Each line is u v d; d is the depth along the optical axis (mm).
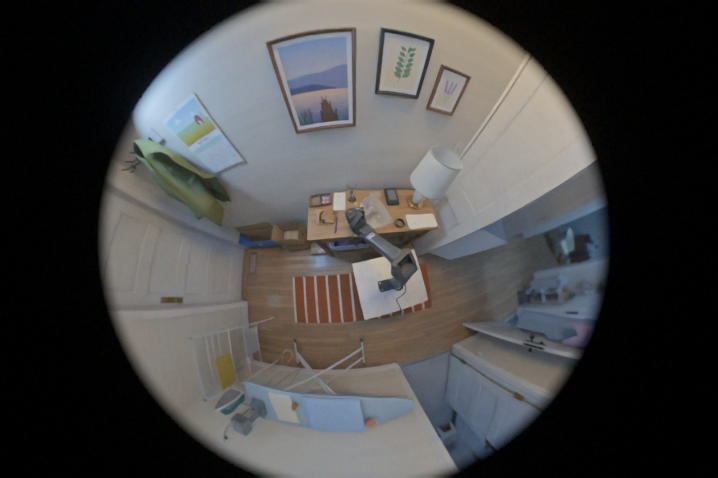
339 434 348
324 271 1550
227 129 346
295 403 423
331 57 204
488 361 643
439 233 1084
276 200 977
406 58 200
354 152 654
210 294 925
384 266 836
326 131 509
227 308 1033
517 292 1324
